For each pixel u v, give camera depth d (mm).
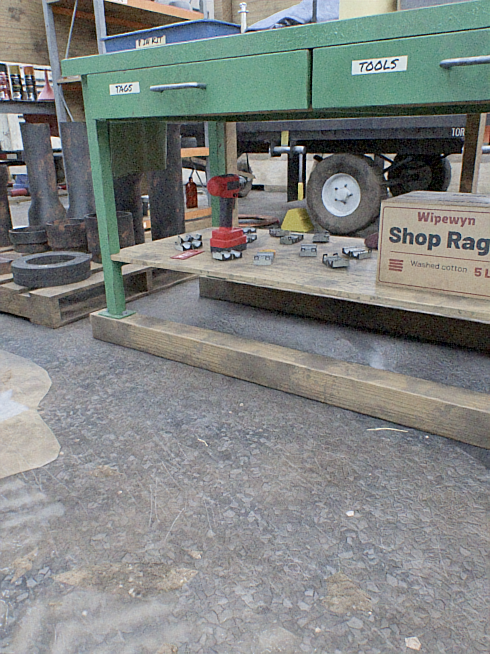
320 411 1333
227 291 2198
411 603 789
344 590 809
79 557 890
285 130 3382
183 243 1781
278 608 786
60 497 1039
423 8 964
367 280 1351
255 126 3495
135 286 2355
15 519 980
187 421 1302
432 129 2898
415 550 888
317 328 1891
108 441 1225
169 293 2346
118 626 763
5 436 1253
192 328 1657
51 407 1384
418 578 832
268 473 1096
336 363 1384
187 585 830
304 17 1116
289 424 1277
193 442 1213
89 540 927
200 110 1297
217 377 1531
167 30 1359
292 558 877
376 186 3297
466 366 1563
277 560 874
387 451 1161
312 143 3753
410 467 1105
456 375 1508
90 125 1587
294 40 1117
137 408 1369
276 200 5395
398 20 993
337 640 735
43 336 1877
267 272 1450
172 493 1043
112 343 1799
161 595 813
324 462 1128
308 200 3580
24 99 3264
